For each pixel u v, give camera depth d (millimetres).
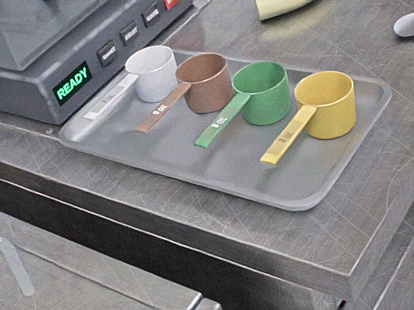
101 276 623
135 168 679
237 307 654
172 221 614
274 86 694
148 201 637
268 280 586
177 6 879
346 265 521
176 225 614
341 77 634
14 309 619
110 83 770
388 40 732
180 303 575
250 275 598
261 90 700
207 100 697
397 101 651
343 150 613
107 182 674
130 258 721
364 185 579
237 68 740
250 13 854
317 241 547
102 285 618
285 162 622
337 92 650
